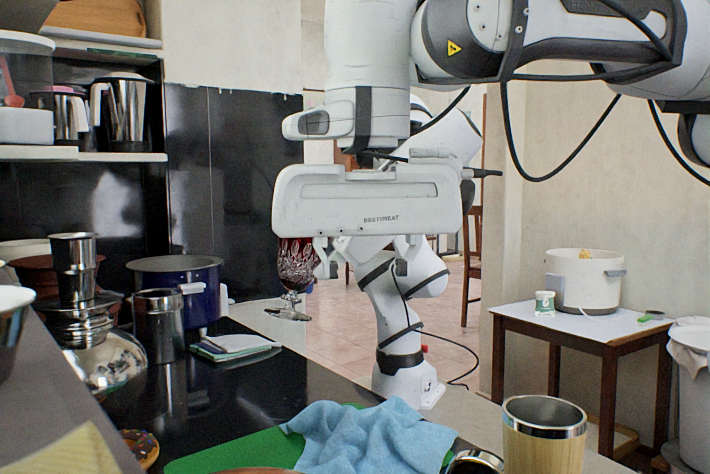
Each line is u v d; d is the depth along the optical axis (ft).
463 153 2.693
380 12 1.779
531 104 8.422
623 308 7.423
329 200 1.911
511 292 8.767
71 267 2.961
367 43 1.787
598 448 6.371
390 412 2.974
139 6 5.110
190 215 5.260
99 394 2.875
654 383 7.273
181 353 4.161
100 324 3.014
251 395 3.496
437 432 2.841
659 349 6.960
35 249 4.248
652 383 7.293
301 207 1.899
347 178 1.904
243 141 5.490
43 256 3.935
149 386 3.649
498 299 8.739
